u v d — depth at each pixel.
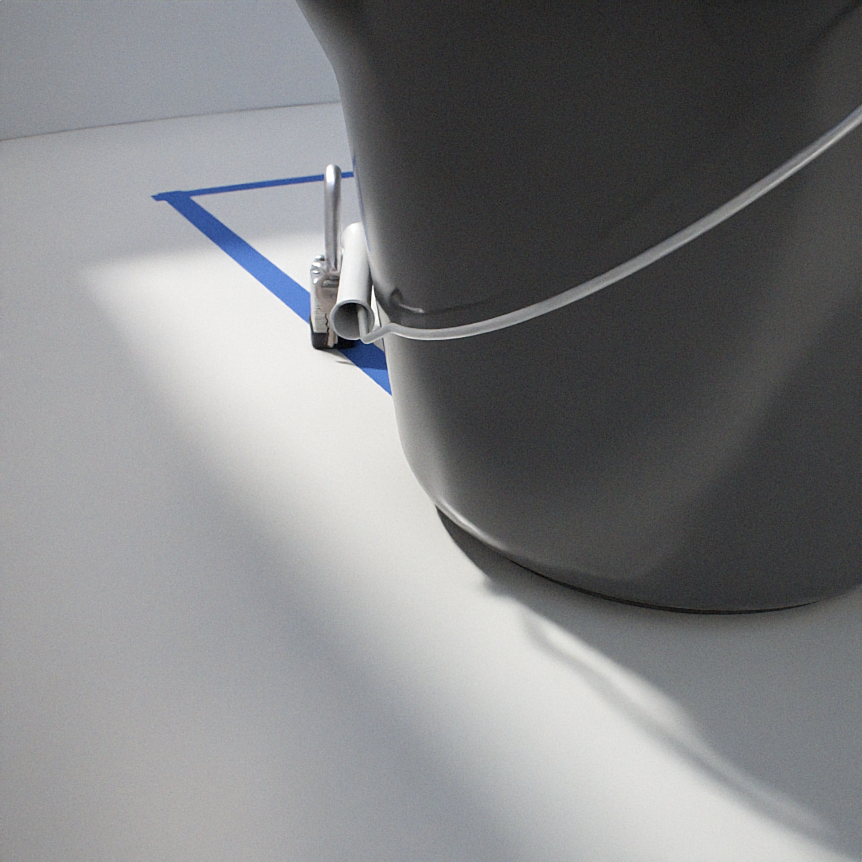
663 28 0.263
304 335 0.628
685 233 0.260
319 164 1.021
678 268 0.301
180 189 0.933
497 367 0.352
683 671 0.364
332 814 0.303
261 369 0.584
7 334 0.624
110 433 0.512
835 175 0.276
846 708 0.345
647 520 0.355
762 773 0.319
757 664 0.368
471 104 0.306
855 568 0.370
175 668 0.359
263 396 0.553
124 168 1.009
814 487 0.340
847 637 0.381
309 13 0.359
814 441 0.329
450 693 0.353
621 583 0.375
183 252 0.768
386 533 0.440
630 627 0.387
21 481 0.468
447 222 0.337
